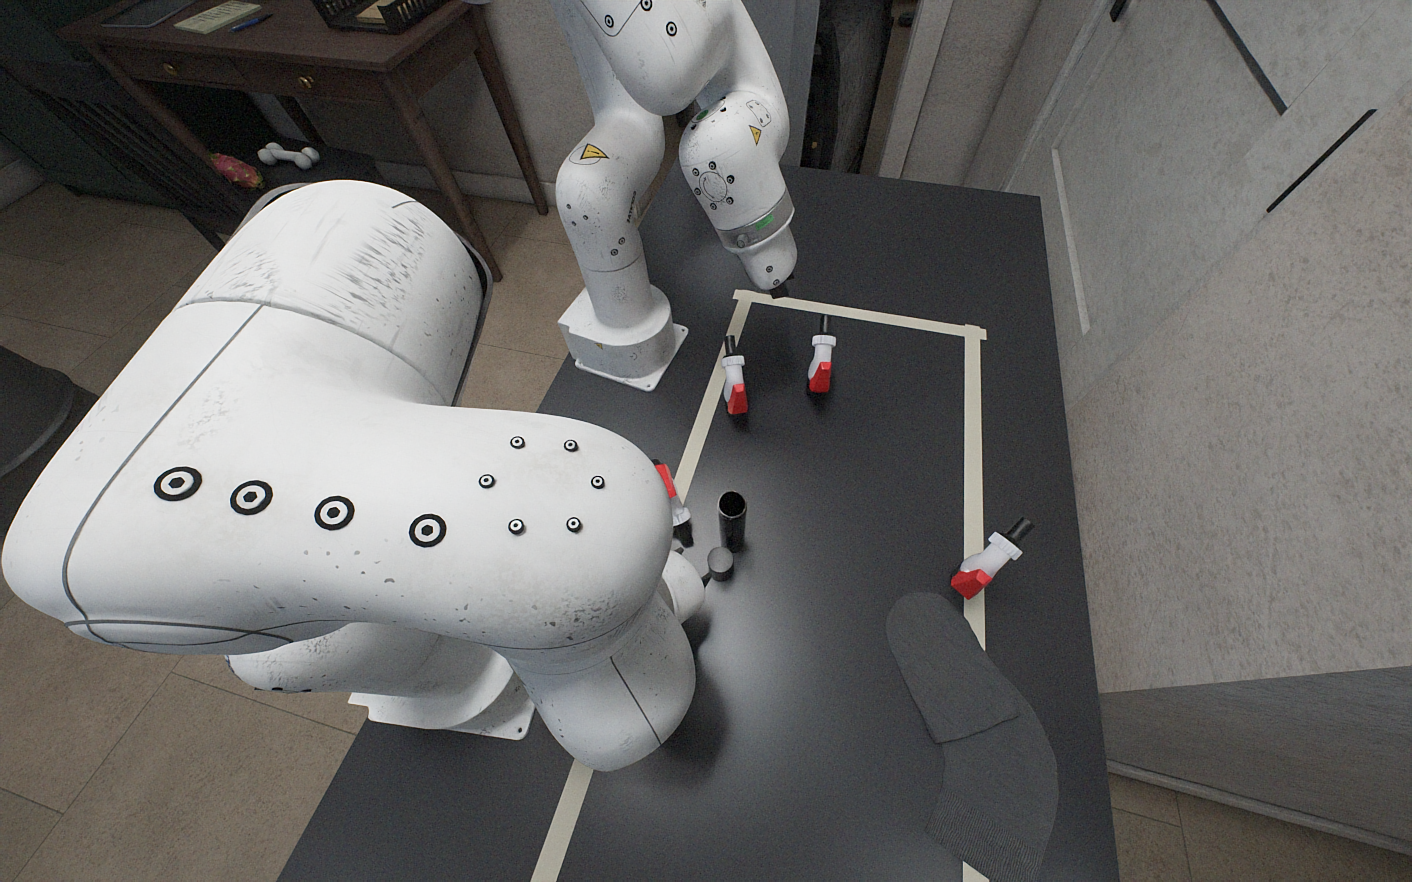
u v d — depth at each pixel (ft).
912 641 1.635
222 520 0.358
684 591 1.340
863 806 1.416
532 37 5.358
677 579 1.348
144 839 3.442
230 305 0.436
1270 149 1.632
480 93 6.045
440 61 4.839
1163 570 1.624
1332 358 1.237
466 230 5.694
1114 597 1.823
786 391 2.196
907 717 1.528
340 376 0.450
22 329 6.140
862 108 4.932
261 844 3.410
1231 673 1.327
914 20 4.608
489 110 6.204
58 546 0.332
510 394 5.403
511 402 5.345
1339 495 1.158
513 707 1.510
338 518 0.372
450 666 1.220
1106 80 2.937
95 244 7.004
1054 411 2.103
